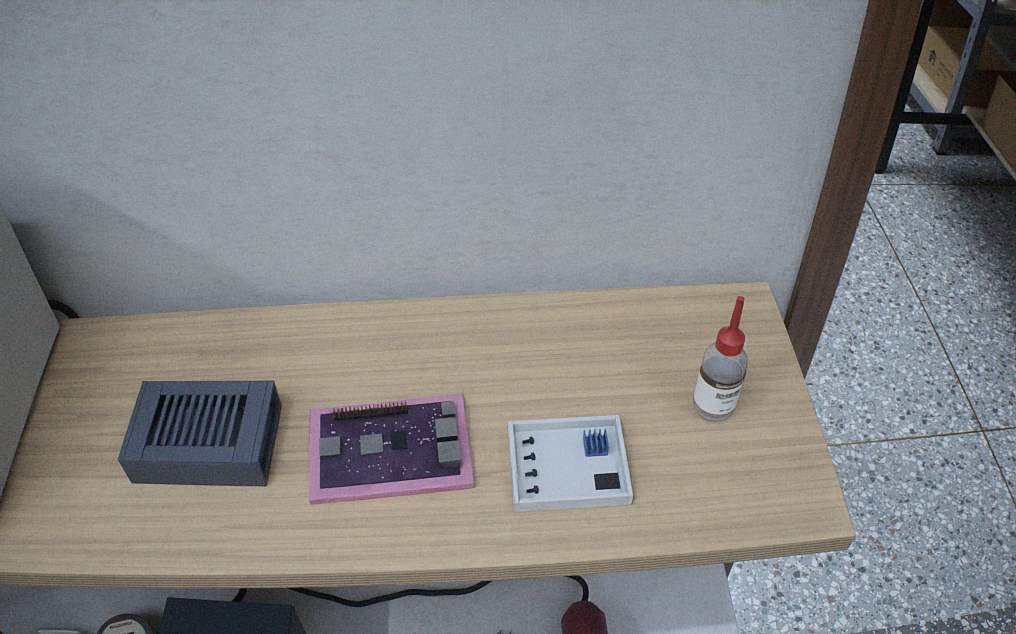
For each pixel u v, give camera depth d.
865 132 0.552
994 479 1.714
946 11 2.663
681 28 0.503
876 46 0.503
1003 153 2.159
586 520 0.507
